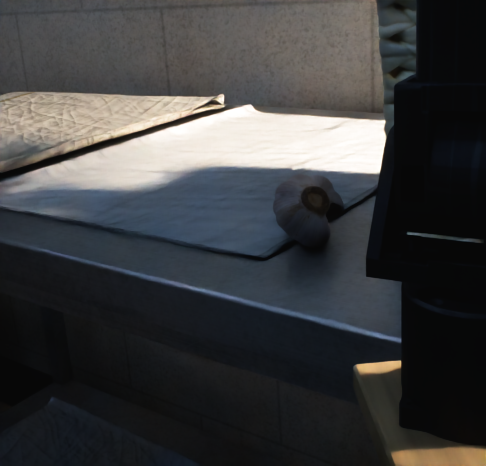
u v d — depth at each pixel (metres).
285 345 0.483
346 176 0.749
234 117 1.080
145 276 0.548
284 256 0.564
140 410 1.549
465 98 0.284
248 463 1.358
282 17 1.146
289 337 0.479
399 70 0.481
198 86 1.288
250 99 1.230
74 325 1.726
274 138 0.939
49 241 0.635
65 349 1.660
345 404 1.305
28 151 0.961
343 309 0.471
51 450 1.430
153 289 0.545
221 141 0.943
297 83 1.166
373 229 0.316
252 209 0.668
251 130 0.993
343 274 0.524
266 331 0.490
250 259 0.563
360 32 1.076
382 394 0.347
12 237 0.652
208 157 0.867
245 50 1.206
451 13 0.281
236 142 0.932
